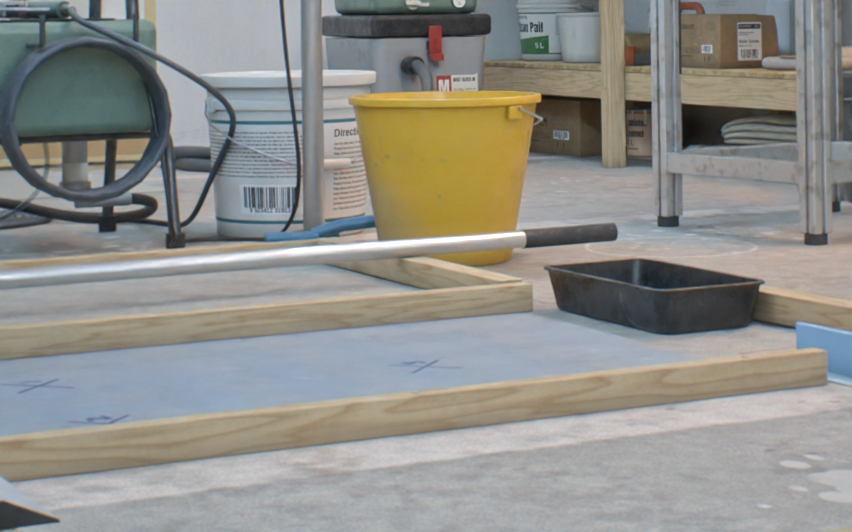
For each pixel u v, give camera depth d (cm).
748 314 273.3
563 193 467.8
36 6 377.6
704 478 188.3
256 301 301.9
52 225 415.2
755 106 486.7
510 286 289.3
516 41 629.6
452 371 244.7
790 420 213.6
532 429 211.0
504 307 288.9
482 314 287.3
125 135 371.8
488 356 254.7
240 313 271.2
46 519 135.7
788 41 541.0
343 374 243.8
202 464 197.1
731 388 226.7
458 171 336.7
